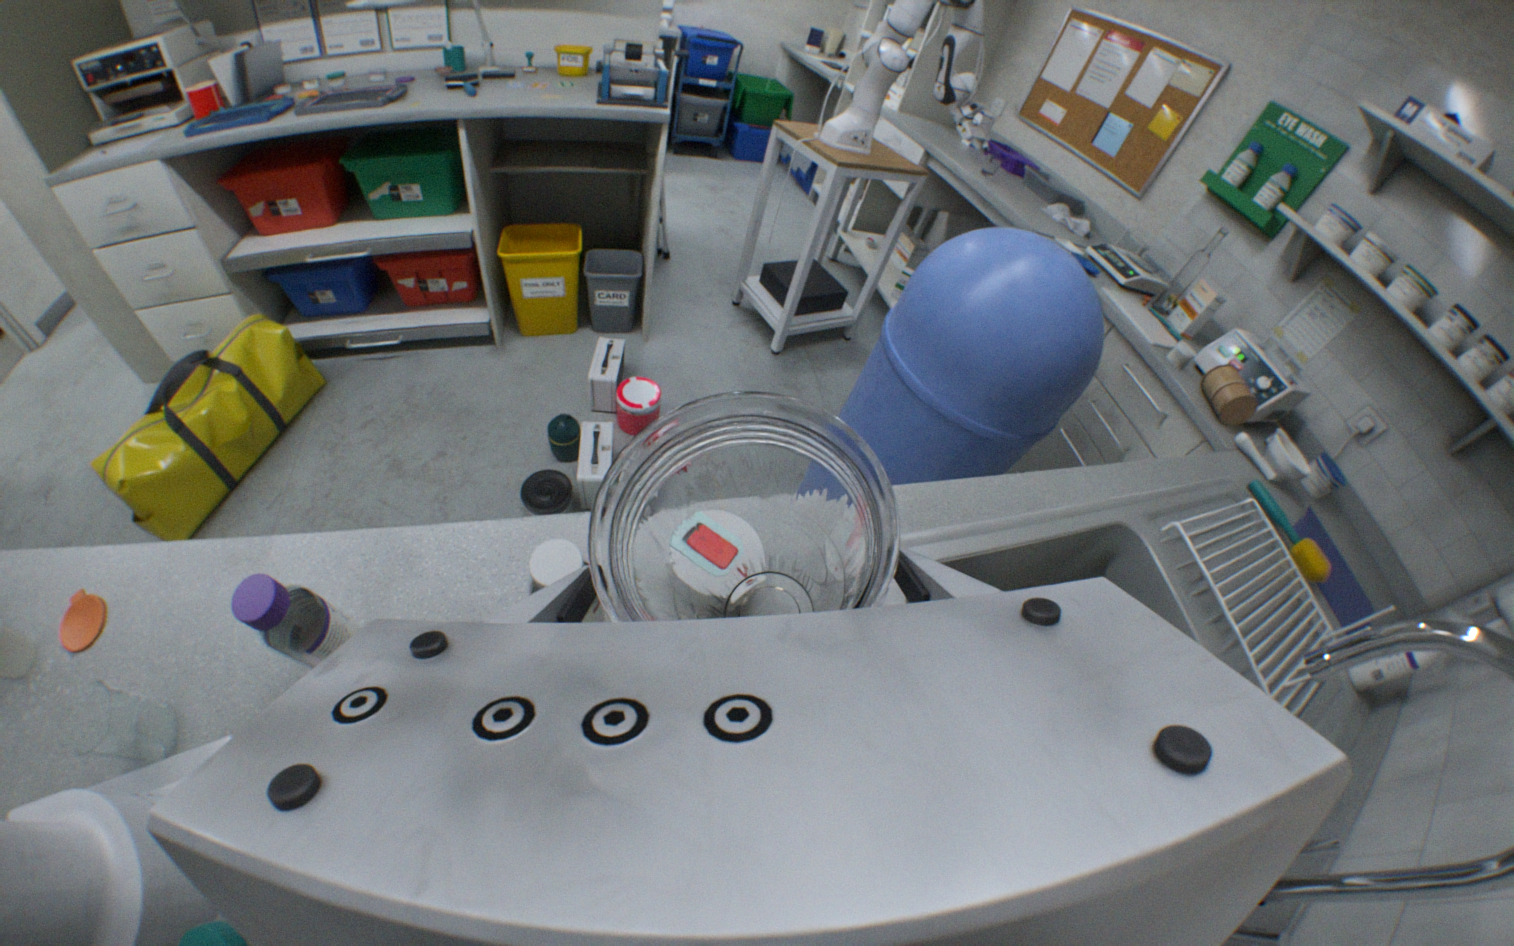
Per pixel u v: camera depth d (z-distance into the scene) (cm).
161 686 22.5
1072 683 5.0
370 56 111.5
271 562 31.2
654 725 5.1
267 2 83.0
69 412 102.0
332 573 32.5
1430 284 55.0
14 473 81.5
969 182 152.1
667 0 266.3
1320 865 27.5
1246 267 107.6
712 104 297.2
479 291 172.8
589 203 190.7
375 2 72.3
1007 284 75.3
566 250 171.7
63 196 60.8
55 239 67.3
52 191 58.4
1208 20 92.8
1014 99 181.7
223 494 107.5
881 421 105.5
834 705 5.3
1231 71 93.1
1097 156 149.8
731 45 265.1
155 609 25.2
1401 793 27.9
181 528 94.9
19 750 14.3
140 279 91.7
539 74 128.4
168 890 12.8
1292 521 74.2
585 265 165.7
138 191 73.6
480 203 131.2
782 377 196.3
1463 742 25.9
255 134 80.7
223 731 23.0
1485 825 15.5
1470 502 55.9
